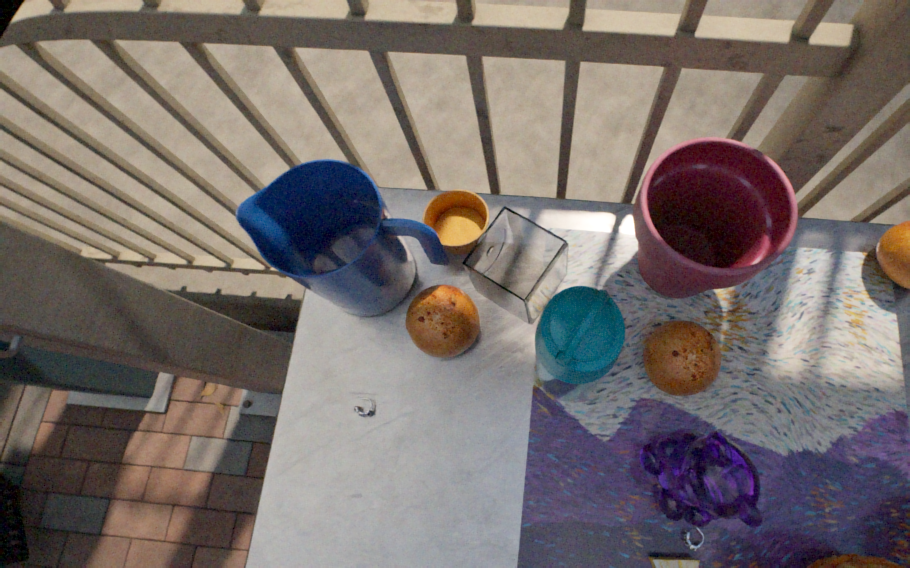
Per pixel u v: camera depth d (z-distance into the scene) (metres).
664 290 0.463
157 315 0.797
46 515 1.294
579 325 0.293
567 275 0.494
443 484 0.447
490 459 0.452
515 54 0.418
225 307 1.244
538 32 0.393
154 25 0.419
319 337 0.486
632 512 0.434
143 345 0.774
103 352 0.721
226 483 1.305
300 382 0.475
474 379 0.472
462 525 0.437
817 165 0.507
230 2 0.404
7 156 0.686
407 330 0.447
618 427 0.454
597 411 0.458
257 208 0.392
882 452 0.442
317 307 0.495
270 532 0.439
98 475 1.319
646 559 0.424
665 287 0.450
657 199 0.438
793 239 0.503
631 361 0.470
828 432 0.448
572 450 0.449
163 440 1.340
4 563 1.181
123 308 0.731
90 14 0.410
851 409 0.453
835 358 0.466
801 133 0.463
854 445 0.444
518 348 0.479
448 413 0.464
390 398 0.469
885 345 0.468
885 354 0.466
